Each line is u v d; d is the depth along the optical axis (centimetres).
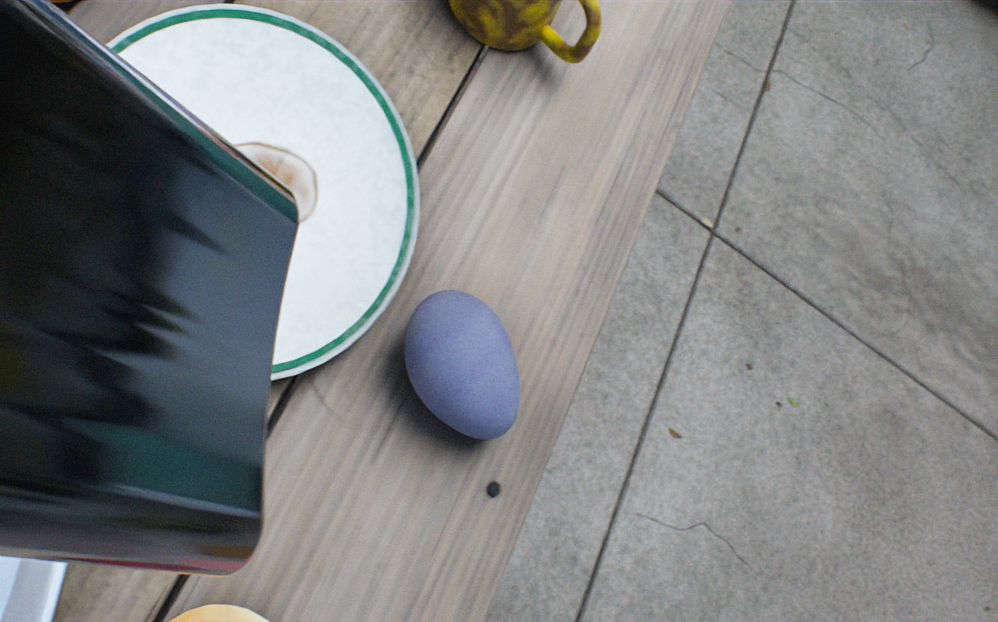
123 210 17.9
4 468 14.8
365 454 47.5
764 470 141.6
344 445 47.3
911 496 148.9
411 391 49.5
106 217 17.5
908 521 146.9
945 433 156.0
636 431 136.8
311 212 50.8
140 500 17.5
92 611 41.0
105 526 16.8
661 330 144.8
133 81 18.1
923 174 177.6
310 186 51.4
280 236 22.6
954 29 197.3
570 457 131.8
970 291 170.2
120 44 49.4
